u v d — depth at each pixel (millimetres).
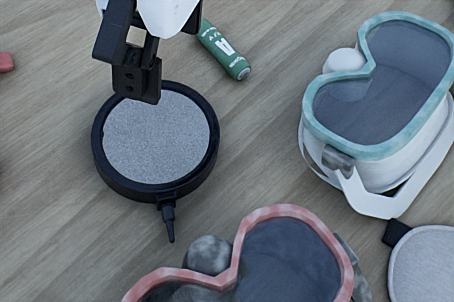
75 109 560
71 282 477
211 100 576
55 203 510
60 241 493
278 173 540
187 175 512
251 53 611
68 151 536
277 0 654
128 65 383
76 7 627
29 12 619
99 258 488
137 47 392
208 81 588
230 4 645
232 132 559
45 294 471
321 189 535
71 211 507
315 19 643
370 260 504
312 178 540
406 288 486
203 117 546
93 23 617
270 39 623
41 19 615
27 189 515
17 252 487
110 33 361
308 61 611
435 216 530
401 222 520
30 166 526
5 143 537
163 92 558
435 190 543
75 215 505
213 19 632
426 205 535
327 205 527
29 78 575
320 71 605
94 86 575
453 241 511
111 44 361
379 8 658
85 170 528
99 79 580
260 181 534
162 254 493
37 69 581
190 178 510
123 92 430
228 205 520
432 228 518
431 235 514
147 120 540
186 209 515
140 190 500
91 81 578
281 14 643
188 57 602
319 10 650
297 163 547
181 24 390
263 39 622
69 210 507
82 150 538
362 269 499
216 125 540
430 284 487
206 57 604
